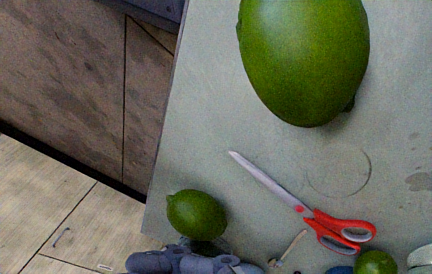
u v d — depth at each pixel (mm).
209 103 172
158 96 964
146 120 1077
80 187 1332
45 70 946
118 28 776
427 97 145
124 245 1406
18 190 1159
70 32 810
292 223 293
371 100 152
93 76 935
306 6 85
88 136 1224
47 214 1209
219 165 225
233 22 128
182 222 237
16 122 1220
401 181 206
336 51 94
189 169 237
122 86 951
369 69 137
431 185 204
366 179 210
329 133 177
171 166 238
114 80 935
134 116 1068
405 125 162
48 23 797
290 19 87
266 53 97
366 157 190
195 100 171
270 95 111
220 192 262
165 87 926
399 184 209
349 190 226
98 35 804
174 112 183
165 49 808
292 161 206
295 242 326
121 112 1061
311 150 193
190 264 134
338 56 96
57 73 948
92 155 1348
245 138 193
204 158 220
